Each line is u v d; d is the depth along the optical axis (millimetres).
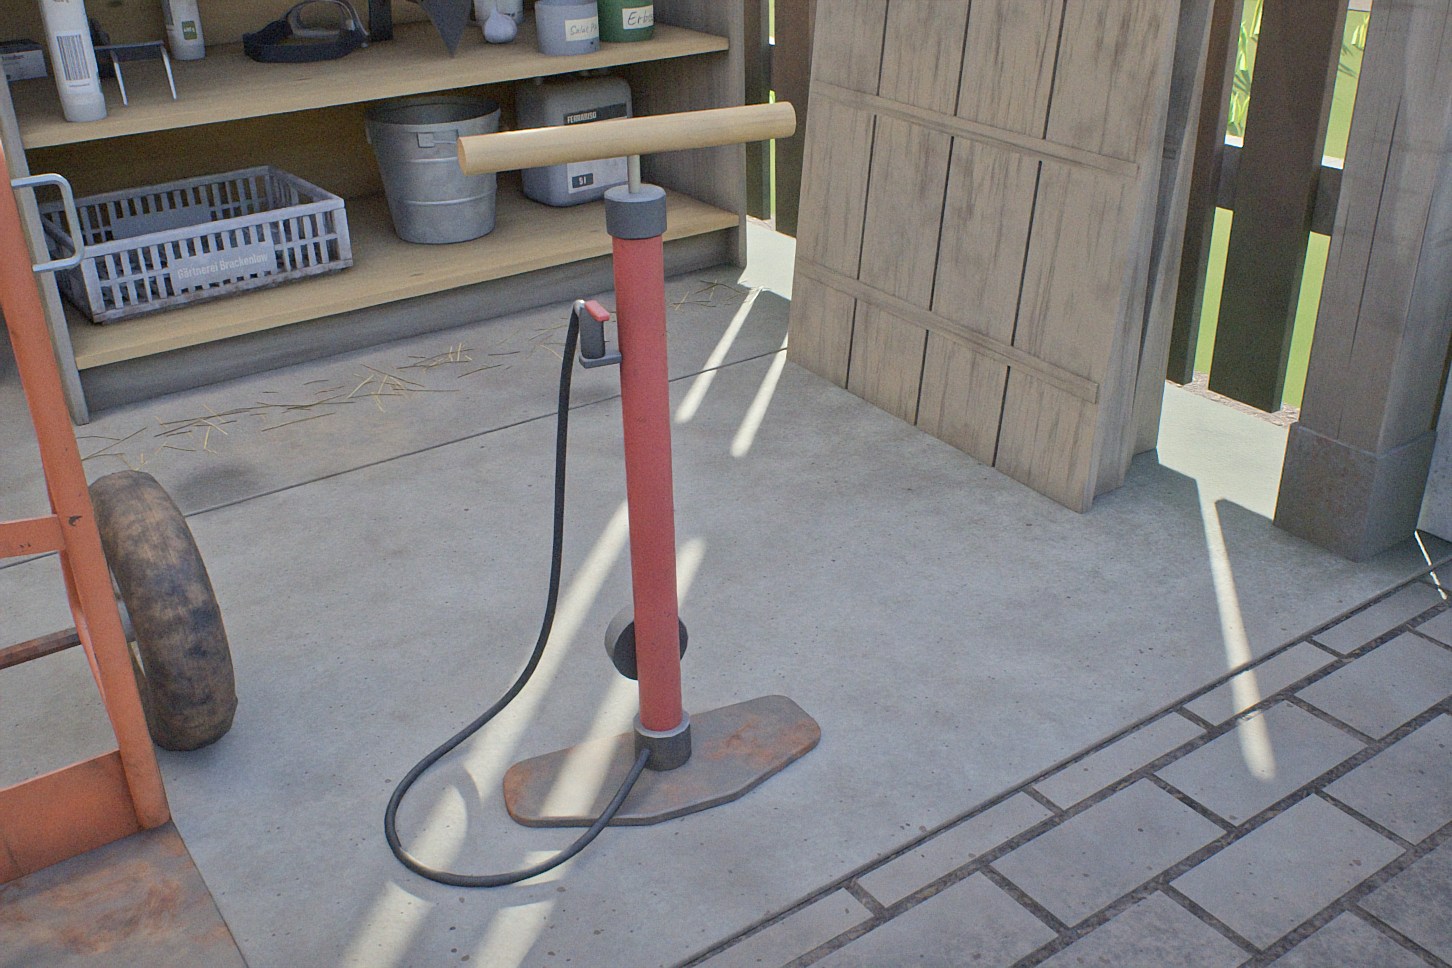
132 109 1952
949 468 1801
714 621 1487
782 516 1694
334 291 2169
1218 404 1963
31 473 1842
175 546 1182
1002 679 1383
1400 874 1133
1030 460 1738
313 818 1218
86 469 1849
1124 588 1530
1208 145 1730
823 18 1937
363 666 1425
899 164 1854
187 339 2016
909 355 1900
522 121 2542
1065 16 1576
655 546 1153
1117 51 1523
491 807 1226
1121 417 1693
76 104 1873
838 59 1924
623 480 1788
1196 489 1735
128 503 1196
